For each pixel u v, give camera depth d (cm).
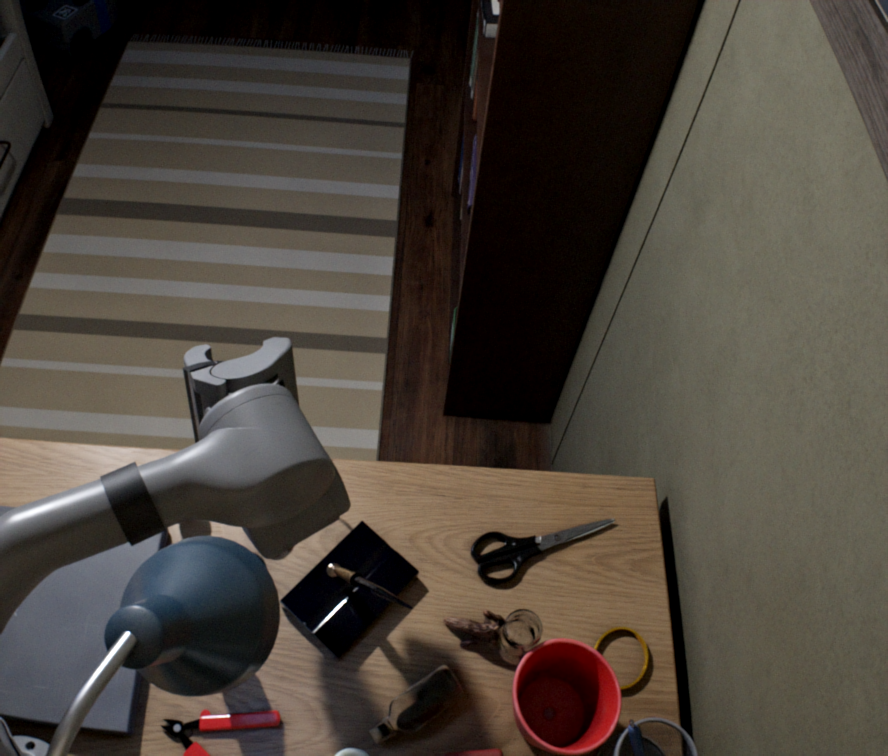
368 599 90.1
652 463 111.4
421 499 99.1
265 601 62.5
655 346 113.4
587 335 157.3
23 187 219.8
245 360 70.6
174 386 189.5
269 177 226.8
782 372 74.2
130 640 51.8
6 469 97.2
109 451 99.5
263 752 82.9
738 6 88.6
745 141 85.9
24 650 83.4
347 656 88.7
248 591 61.5
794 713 66.1
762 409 78.0
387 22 269.0
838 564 61.9
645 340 118.4
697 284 98.3
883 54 54.5
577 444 160.0
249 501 48.2
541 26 104.8
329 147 234.8
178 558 61.4
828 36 62.1
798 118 73.3
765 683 72.4
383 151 235.6
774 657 71.2
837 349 64.6
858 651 57.3
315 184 226.7
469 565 95.1
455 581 94.0
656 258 115.7
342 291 207.6
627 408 125.6
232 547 64.2
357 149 235.2
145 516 46.1
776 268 76.8
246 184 224.8
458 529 97.4
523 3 102.1
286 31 262.9
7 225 212.3
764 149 80.9
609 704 80.7
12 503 95.0
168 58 251.2
